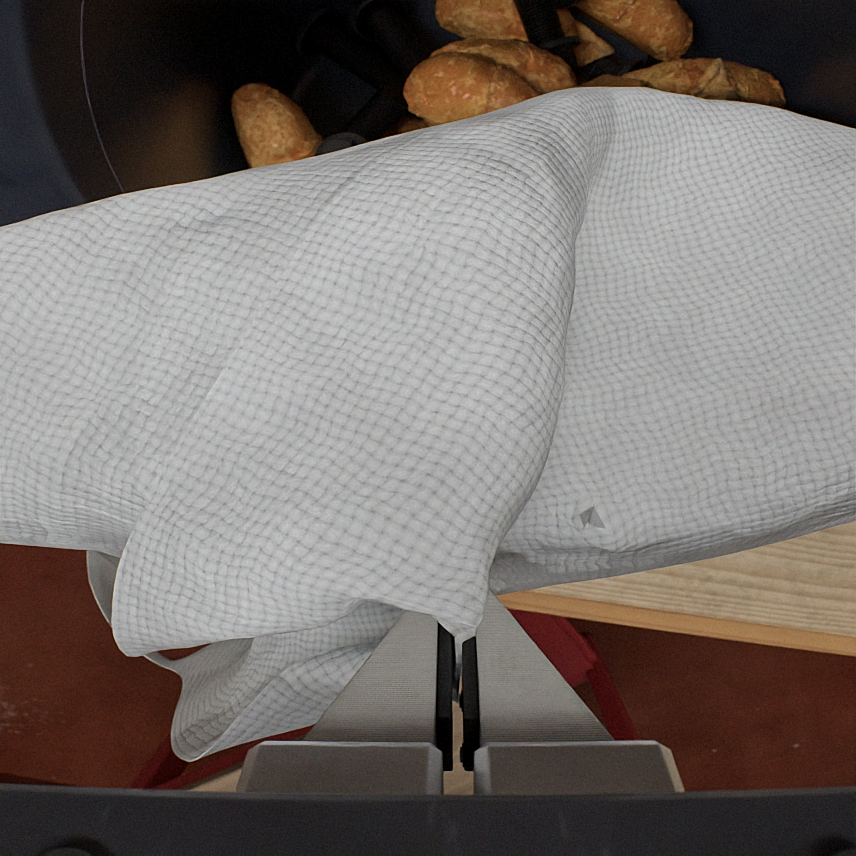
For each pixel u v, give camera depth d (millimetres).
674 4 285
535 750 75
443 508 107
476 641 98
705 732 1421
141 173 221
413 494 109
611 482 153
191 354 127
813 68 264
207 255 129
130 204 134
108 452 128
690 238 176
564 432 159
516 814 52
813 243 164
